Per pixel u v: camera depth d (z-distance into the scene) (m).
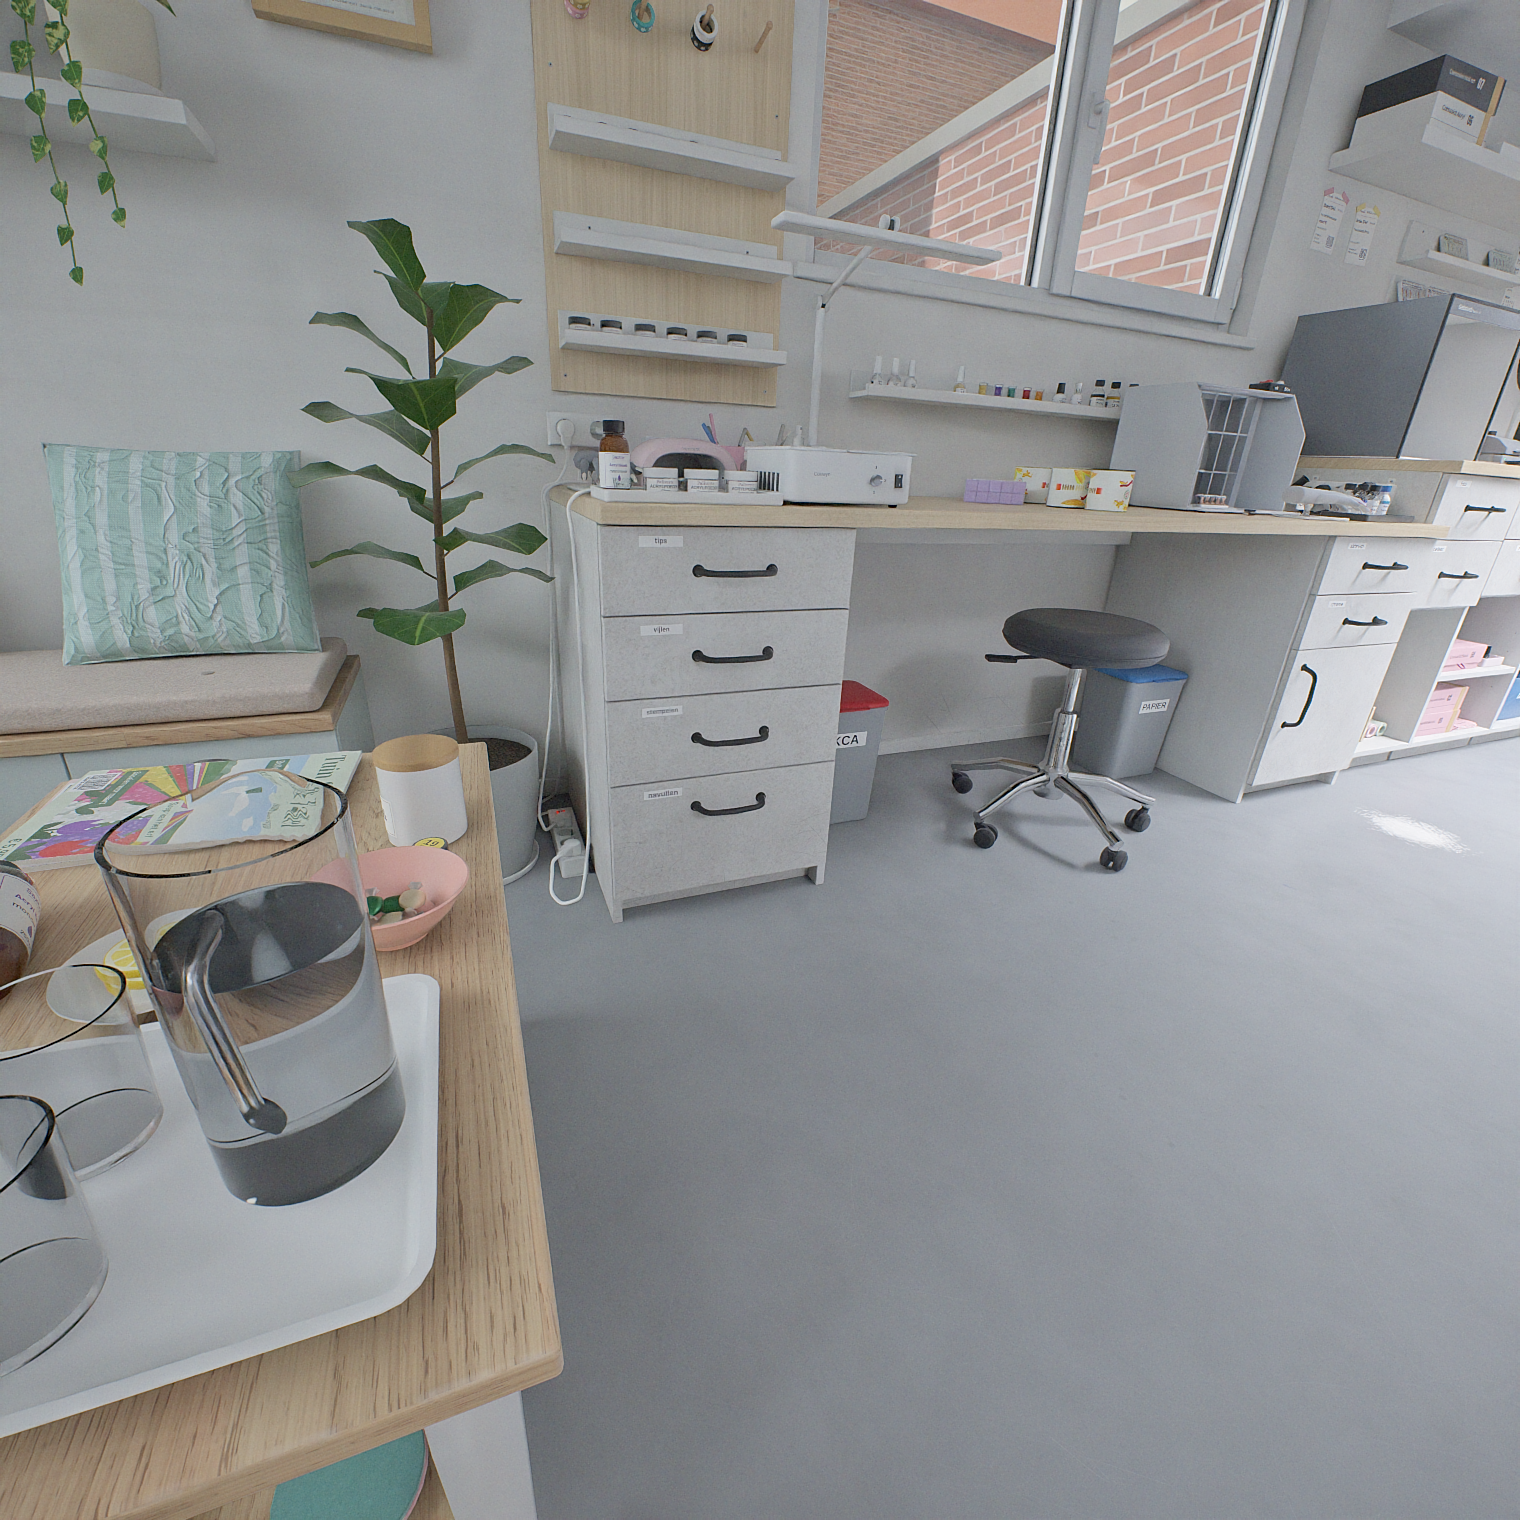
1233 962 1.310
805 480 1.153
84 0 0.953
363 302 1.330
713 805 1.304
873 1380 0.682
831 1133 0.939
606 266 1.443
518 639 1.670
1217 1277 0.783
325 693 1.232
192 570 1.235
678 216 1.457
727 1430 0.641
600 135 1.282
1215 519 1.480
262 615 1.288
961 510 1.272
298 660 1.304
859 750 1.686
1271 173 2.006
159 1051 0.439
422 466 1.467
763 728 1.276
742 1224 0.820
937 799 1.912
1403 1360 0.710
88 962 0.502
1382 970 1.303
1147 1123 0.972
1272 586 1.814
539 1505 0.588
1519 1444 0.646
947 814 1.831
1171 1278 0.781
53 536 1.288
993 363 1.853
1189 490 1.757
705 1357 0.694
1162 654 1.515
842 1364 0.694
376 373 1.378
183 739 1.118
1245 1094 1.024
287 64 1.171
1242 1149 0.938
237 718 1.155
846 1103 0.985
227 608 1.262
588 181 1.378
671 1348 0.700
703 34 1.316
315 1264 0.333
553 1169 0.874
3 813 1.073
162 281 1.215
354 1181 0.372
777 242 1.544
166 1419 0.276
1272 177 2.005
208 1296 0.317
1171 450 1.789
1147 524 1.415
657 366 1.550
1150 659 1.489
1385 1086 1.046
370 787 0.808
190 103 1.146
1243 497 1.994
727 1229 0.814
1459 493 1.848
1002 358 1.857
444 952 0.548
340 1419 0.280
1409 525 1.734
